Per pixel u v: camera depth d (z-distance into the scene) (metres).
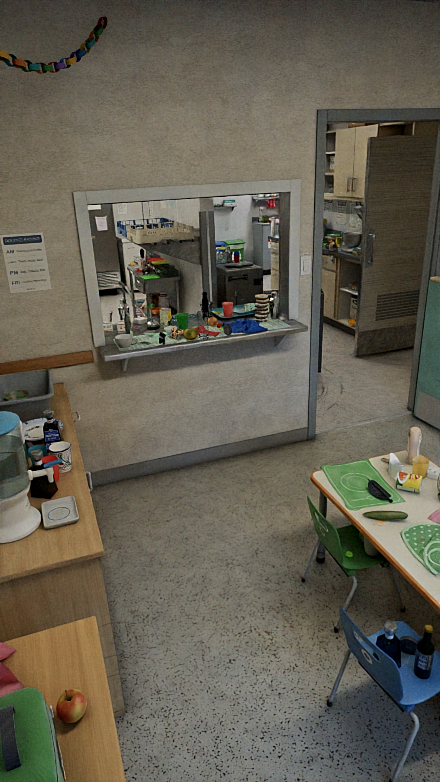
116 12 2.501
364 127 5.509
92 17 2.477
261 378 3.506
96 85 2.582
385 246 5.000
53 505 1.868
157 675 2.090
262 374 3.498
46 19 2.421
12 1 2.356
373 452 3.609
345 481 2.400
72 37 2.479
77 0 2.434
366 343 5.333
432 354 3.762
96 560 1.656
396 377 4.827
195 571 2.619
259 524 2.939
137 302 5.952
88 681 1.176
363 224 4.860
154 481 3.389
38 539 1.704
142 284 5.225
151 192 2.834
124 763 1.785
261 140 2.944
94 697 1.140
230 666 2.113
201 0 2.601
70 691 1.095
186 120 2.776
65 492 1.948
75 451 2.232
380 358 5.304
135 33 2.558
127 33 2.547
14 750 0.850
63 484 1.999
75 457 2.185
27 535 1.720
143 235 4.381
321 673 2.067
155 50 2.612
